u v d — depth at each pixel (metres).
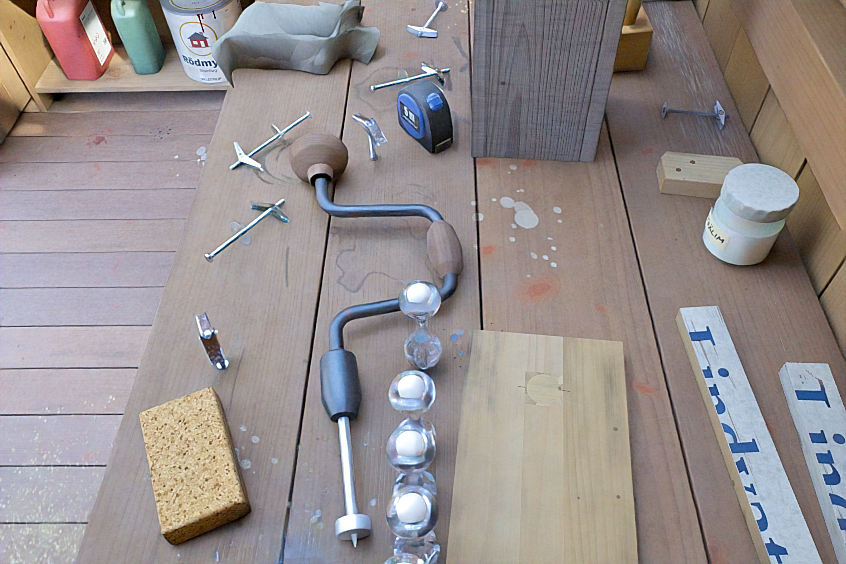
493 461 0.548
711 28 0.936
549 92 0.719
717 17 0.915
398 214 0.714
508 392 0.586
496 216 0.739
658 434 0.575
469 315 0.659
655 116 0.833
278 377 0.624
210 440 0.556
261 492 0.557
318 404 0.605
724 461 0.559
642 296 0.665
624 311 0.655
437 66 0.914
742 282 0.672
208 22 2.072
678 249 0.701
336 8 0.909
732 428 0.557
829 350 0.620
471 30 0.964
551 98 0.724
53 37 2.141
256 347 0.645
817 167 0.582
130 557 0.530
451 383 0.613
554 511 0.521
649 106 0.845
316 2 1.026
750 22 0.708
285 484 0.561
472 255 0.706
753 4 0.701
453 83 0.889
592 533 0.510
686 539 0.522
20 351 1.719
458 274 0.669
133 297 1.813
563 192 0.757
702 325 0.620
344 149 0.751
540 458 0.548
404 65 0.918
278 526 0.540
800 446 0.565
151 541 0.537
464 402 0.582
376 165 0.797
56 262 1.901
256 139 0.834
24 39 2.206
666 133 0.813
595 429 0.562
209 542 0.534
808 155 0.596
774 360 0.616
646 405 0.592
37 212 2.027
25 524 1.447
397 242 0.721
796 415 0.572
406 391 0.491
